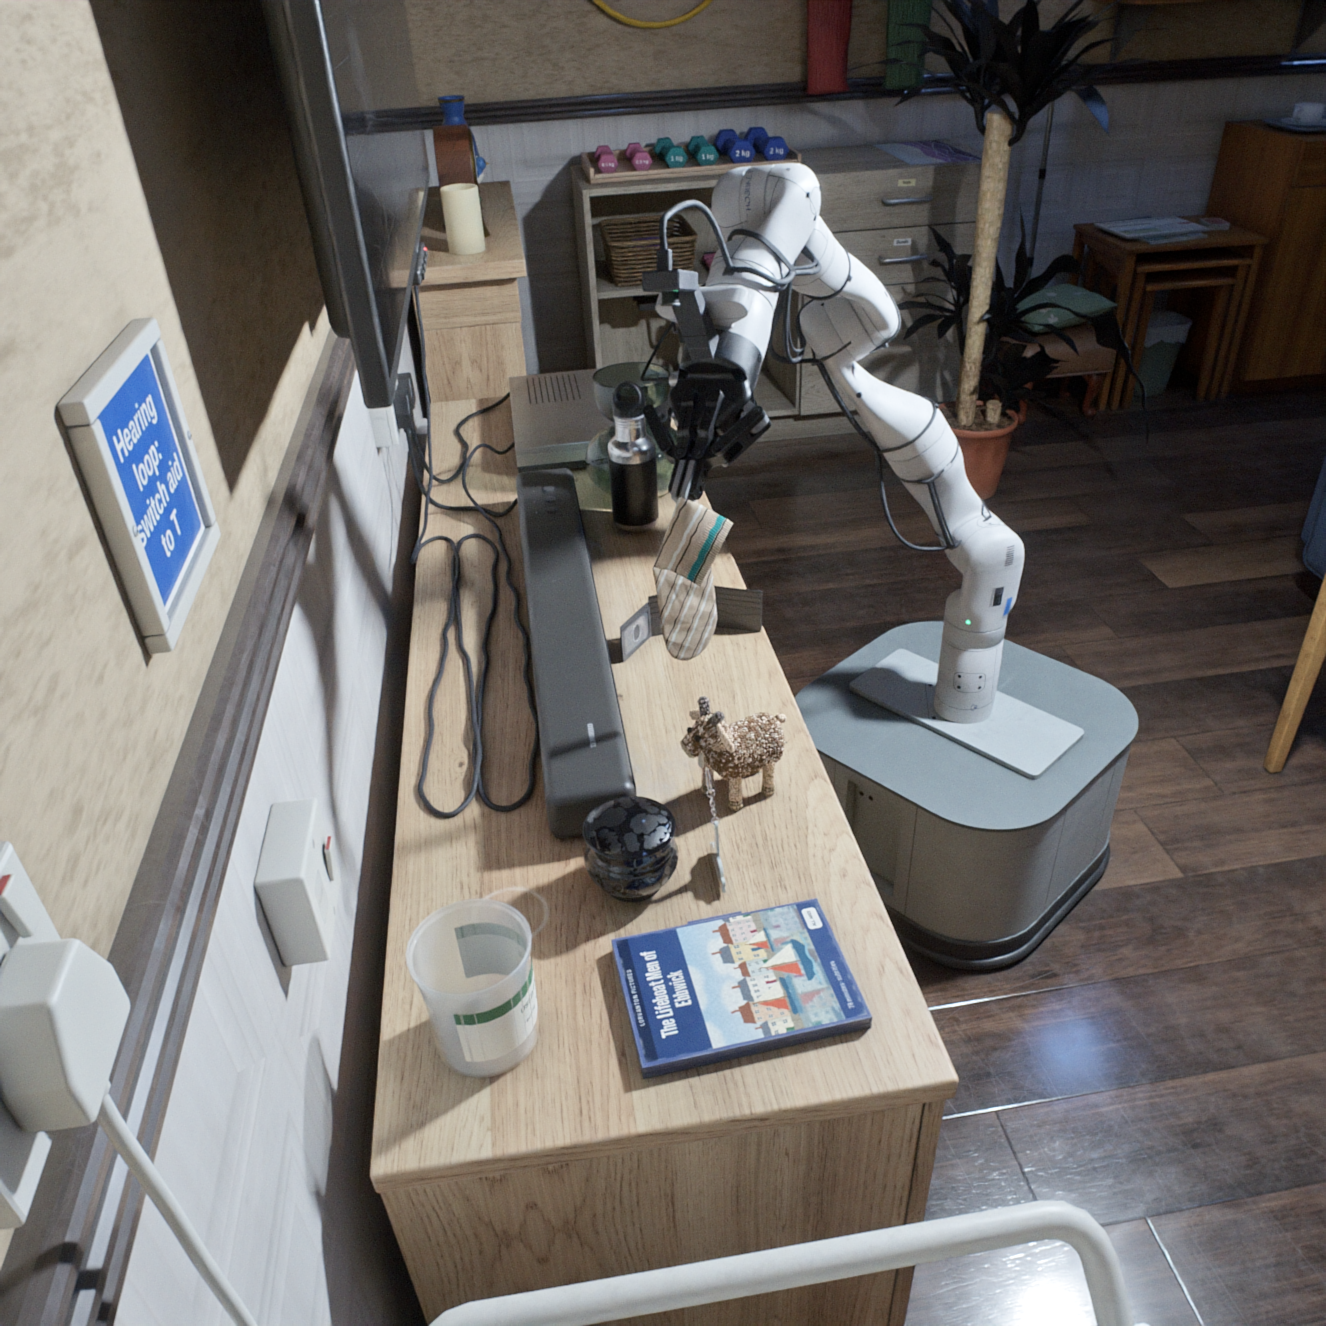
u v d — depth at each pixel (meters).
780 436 3.451
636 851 0.952
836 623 2.539
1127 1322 0.714
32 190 0.510
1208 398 3.584
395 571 1.633
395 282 0.916
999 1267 1.309
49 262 0.520
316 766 0.960
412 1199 0.827
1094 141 3.456
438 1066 0.862
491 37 3.047
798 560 2.798
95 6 0.622
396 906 1.009
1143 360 3.549
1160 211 3.615
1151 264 3.309
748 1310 1.008
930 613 2.557
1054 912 1.730
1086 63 3.321
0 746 0.422
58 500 0.501
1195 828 1.922
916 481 1.461
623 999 0.910
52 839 0.455
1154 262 3.327
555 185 3.290
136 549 0.555
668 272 0.896
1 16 0.496
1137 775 2.047
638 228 3.316
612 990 0.918
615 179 2.981
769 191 1.026
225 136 0.898
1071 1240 0.721
